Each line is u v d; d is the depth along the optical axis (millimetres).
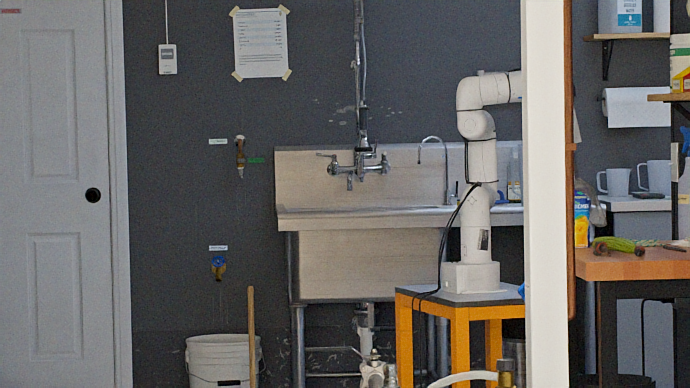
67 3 7248
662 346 6919
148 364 7335
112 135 7272
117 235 7292
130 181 7297
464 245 4708
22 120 7264
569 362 4799
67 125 7275
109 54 7254
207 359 7019
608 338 4273
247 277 7340
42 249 7295
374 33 7314
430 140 7348
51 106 7267
